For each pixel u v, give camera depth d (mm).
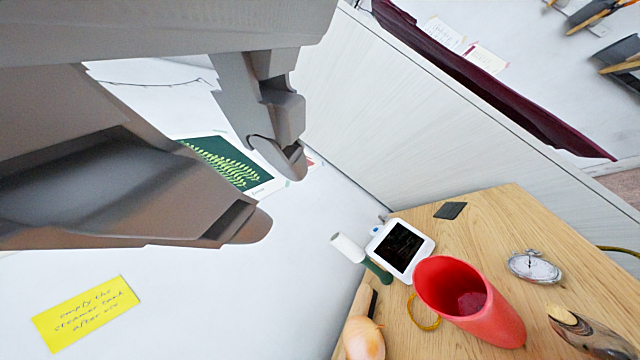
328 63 489
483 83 425
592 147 385
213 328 258
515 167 407
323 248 453
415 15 912
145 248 280
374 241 356
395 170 602
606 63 706
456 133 428
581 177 357
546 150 360
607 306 157
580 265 193
